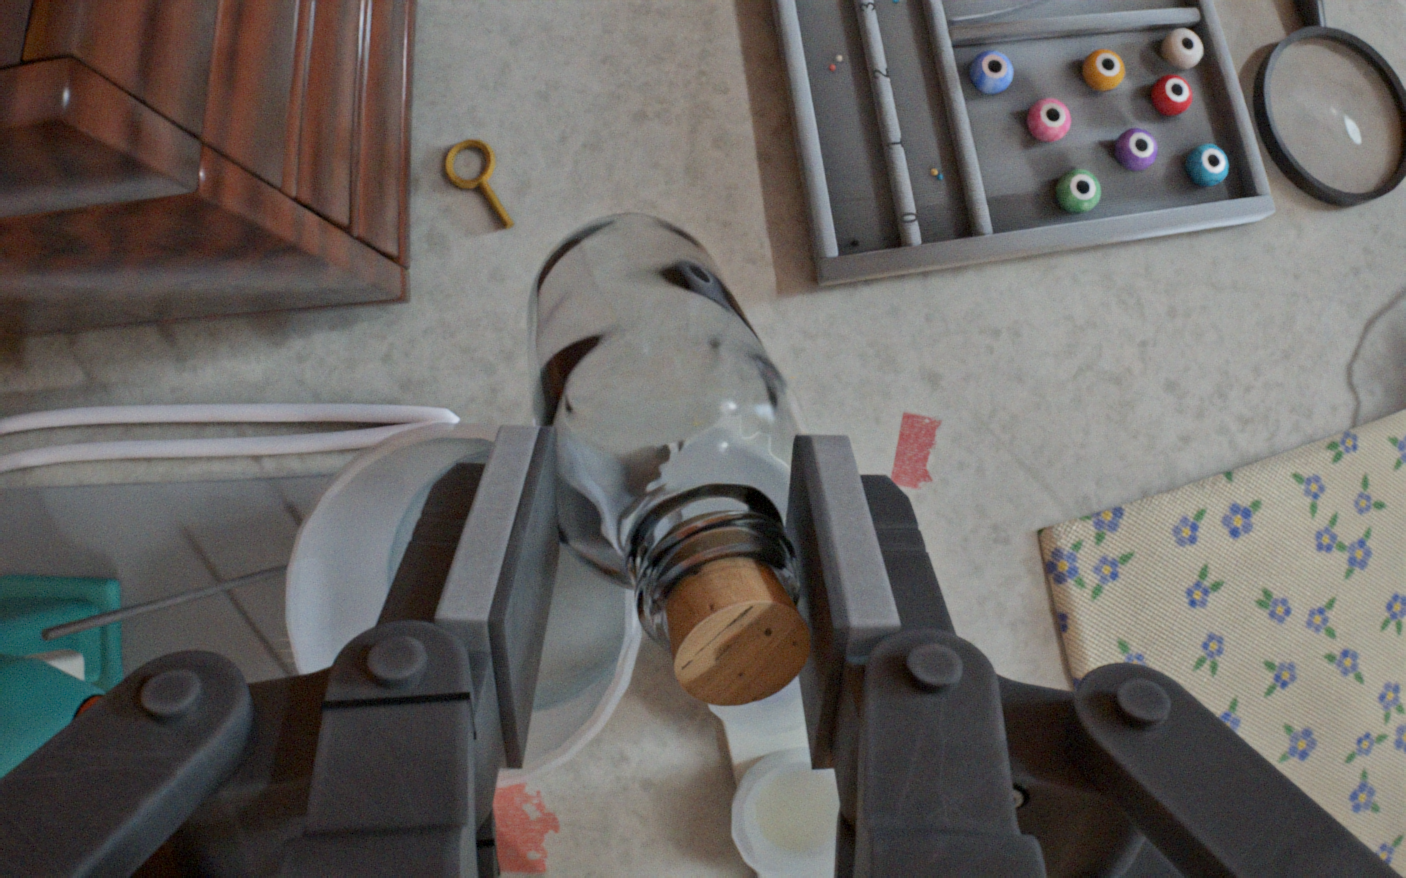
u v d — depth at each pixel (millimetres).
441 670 70
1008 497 256
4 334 226
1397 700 248
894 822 61
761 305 264
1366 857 58
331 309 243
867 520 98
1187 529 255
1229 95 280
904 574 96
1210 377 269
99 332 244
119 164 122
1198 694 245
